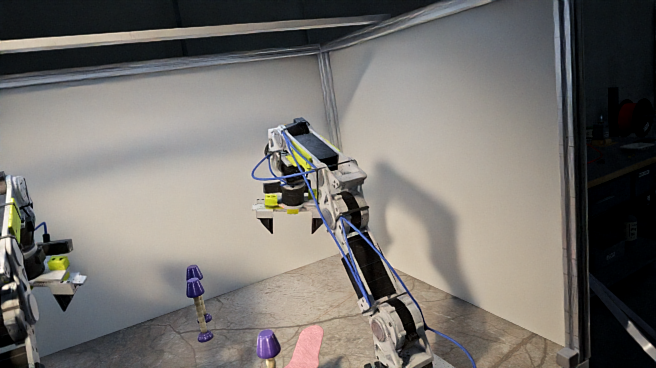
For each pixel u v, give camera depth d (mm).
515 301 985
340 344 1027
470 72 948
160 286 1303
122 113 1200
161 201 1276
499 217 970
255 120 1384
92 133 1171
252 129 1383
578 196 772
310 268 1497
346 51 1353
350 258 822
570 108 740
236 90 1344
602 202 2256
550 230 864
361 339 1035
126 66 1165
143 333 1221
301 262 1523
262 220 1102
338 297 1260
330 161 917
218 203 1358
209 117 1314
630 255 2784
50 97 1116
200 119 1302
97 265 1214
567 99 741
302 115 1460
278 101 1413
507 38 849
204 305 1235
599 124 2828
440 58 1016
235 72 1336
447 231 1134
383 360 790
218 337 1140
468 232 1067
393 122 1228
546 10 768
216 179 1346
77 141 1156
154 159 1254
